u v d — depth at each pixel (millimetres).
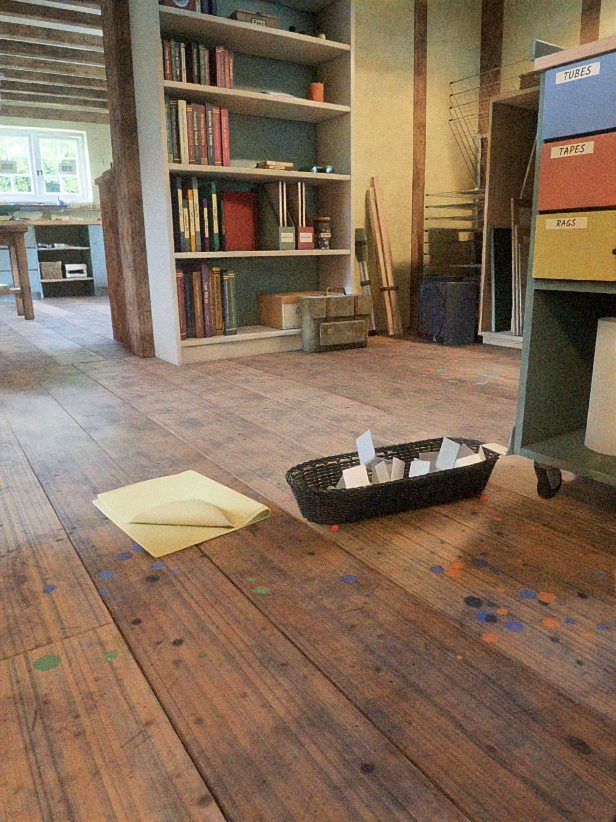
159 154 2175
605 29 2688
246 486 1135
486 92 3309
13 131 6535
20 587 794
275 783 489
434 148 3258
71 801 472
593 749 512
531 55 858
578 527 936
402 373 2148
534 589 767
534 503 1030
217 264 2669
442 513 1000
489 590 768
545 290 966
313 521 964
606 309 1088
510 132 2599
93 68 5423
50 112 6580
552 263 897
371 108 2964
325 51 2509
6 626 708
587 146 816
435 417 1575
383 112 3011
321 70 2690
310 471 1044
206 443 1396
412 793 476
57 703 582
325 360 2434
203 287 2399
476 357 2440
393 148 3098
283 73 2639
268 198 2583
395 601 751
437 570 819
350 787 484
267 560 859
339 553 875
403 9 2938
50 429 1533
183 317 2373
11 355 2739
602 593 752
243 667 634
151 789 484
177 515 955
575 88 815
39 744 530
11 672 627
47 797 475
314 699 585
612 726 537
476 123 3229
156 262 2389
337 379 2066
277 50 2484
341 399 1786
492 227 2666
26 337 3361
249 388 1956
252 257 2761
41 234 6832
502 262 2702
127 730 548
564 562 832
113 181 2740
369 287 3035
